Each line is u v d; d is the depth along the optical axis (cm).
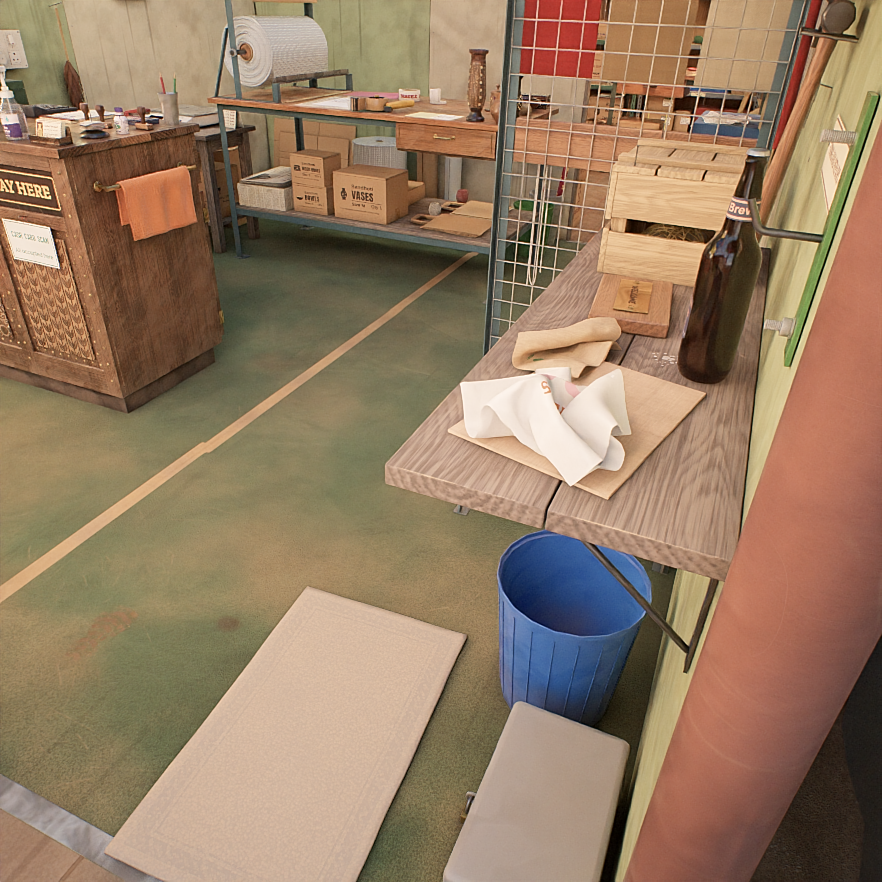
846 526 34.1
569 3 141.2
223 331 271.8
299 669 148.0
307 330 301.5
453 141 302.0
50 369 240.7
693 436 67.2
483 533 189.5
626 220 103.8
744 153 109.4
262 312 317.1
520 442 64.5
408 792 126.8
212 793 124.4
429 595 169.1
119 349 225.8
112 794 124.8
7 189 207.5
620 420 60.4
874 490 32.6
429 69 413.2
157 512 192.9
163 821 120.0
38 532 184.3
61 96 333.1
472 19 390.5
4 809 121.8
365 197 339.9
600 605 145.9
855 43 65.7
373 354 283.1
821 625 37.4
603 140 146.8
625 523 55.5
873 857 108.1
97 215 206.0
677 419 69.1
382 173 340.3
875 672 125.6
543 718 121.4
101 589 167.5
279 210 359.5
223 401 246.6
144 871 113.5
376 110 311.9
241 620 160.5
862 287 30.2
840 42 85.4
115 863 114.8
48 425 229.6
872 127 41.4
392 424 236.8
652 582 175.3
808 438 34.2
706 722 45.9
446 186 426.6
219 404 244.7
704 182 96.1
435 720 139.7
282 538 185.2
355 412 242.9
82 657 150.2
